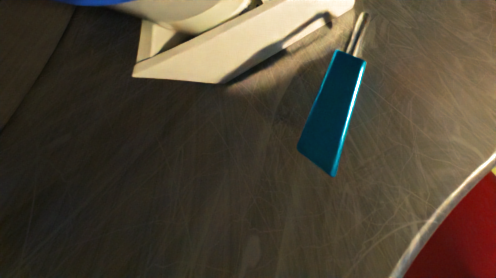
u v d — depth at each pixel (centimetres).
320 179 7.9
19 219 9.3
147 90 11.5
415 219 7.1
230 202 8.0
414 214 7.2
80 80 12.7
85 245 8.4
